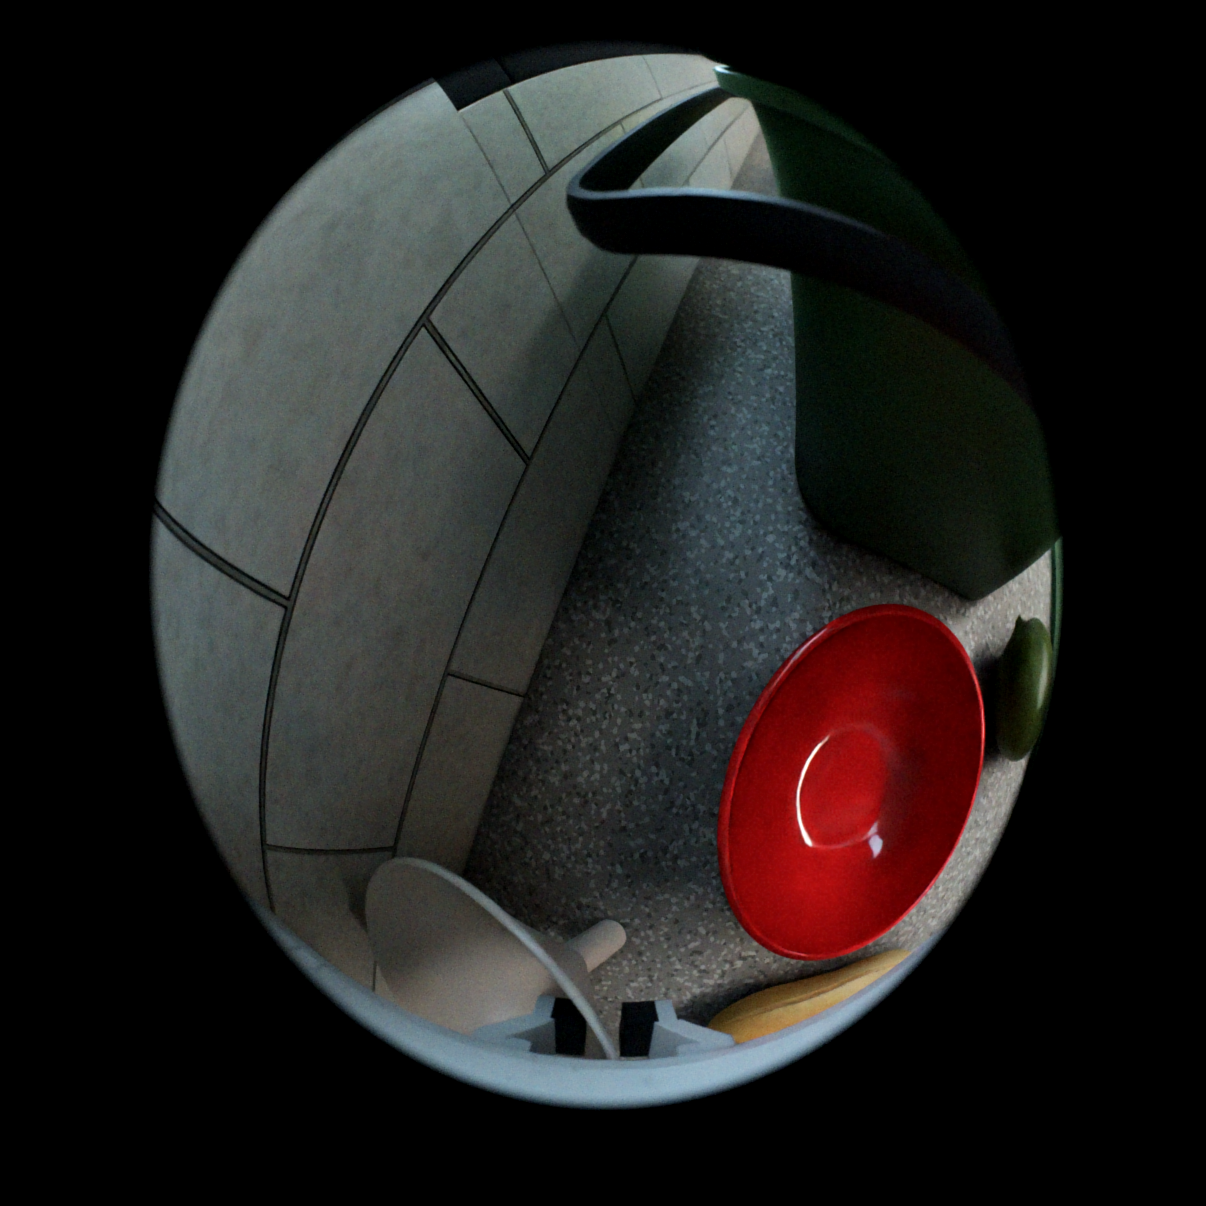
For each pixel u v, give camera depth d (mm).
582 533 221
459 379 117
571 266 146
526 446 159
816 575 183
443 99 51
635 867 169
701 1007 131
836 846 136
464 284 104
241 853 53
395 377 95
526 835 186
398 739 130
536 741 199
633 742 187
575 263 147
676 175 194
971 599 148
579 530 217
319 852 93
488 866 186
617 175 76
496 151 85
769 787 149
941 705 117
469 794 181
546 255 131
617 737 189
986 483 81
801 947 92
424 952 105
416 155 62
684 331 245
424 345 100
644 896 163
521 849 185
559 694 203
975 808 111
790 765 153
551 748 196
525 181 104
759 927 100
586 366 181
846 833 137
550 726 200
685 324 247
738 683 181
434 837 160
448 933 112
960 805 87
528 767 197
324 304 65
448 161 73
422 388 105
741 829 132
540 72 75
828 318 87
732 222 52
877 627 124
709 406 224
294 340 61
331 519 89
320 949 80
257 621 71
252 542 66
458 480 131
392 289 82
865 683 146
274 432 65
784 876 132
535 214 116
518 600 183
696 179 222
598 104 107
